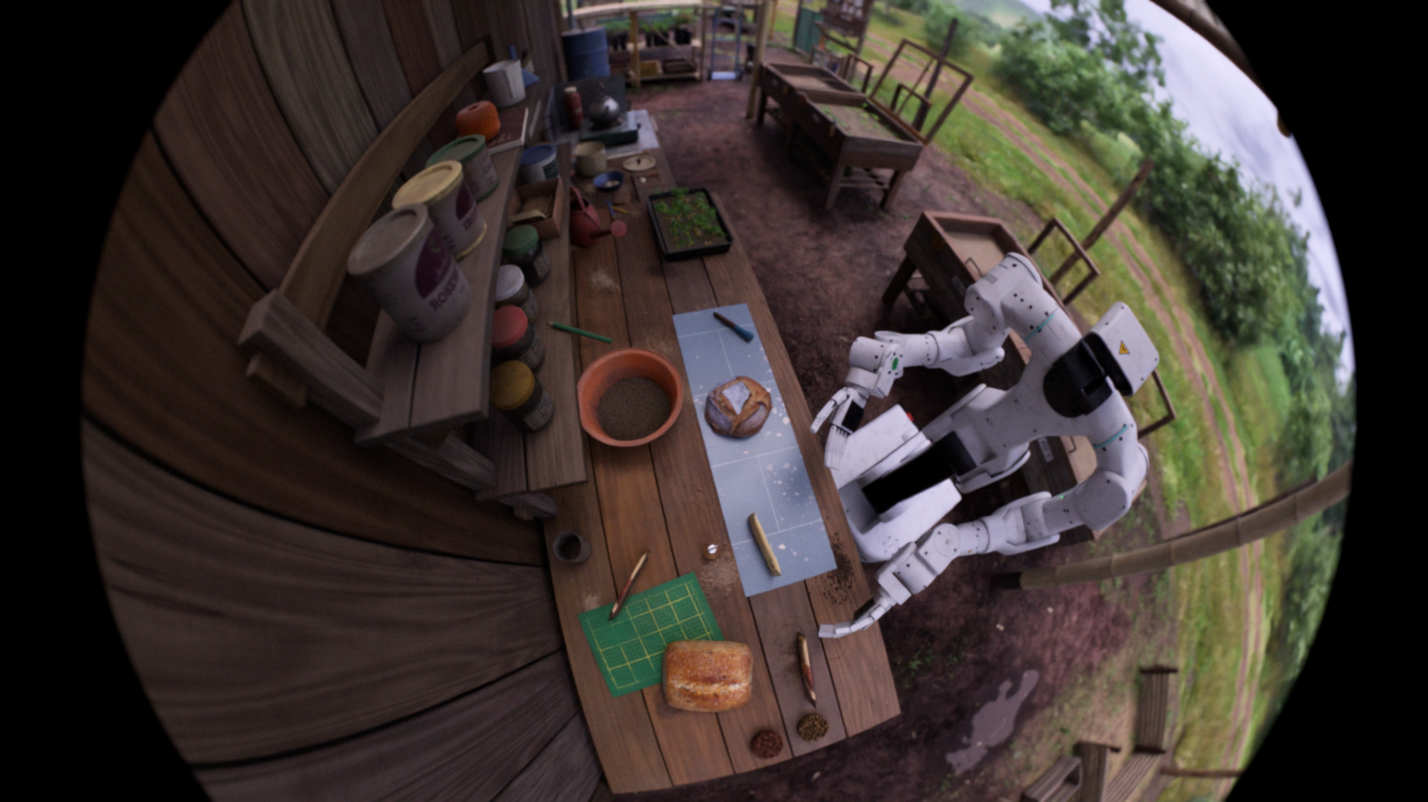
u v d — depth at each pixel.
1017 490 1.535
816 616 0.804
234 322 0.132
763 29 2.354
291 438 0.207
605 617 0.775
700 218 1.212
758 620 0.797
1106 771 0.684
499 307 0.623
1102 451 0.436
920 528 1.332
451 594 0.428
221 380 0.120
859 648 0.771
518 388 0.513
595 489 0.903
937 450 0.935
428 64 0.395
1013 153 4.184
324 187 0.235
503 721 0.406
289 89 0.108
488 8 0.597
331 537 0.237
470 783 0.256
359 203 0.274
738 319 1.130
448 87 0.447
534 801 0.349
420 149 0.451
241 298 0.138
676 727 0.678
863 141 2.066
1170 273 3.837
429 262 0.276
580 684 0.705
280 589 0.148
